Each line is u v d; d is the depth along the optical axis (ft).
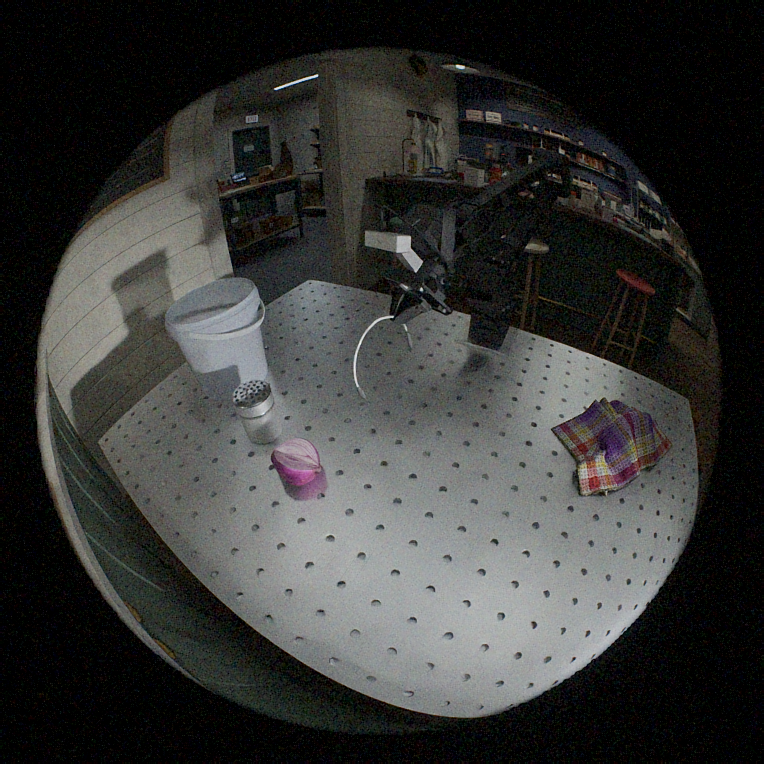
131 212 2.698
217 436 1.859
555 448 1.699
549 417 1.880
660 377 5.612
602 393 2.014
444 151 8.999
